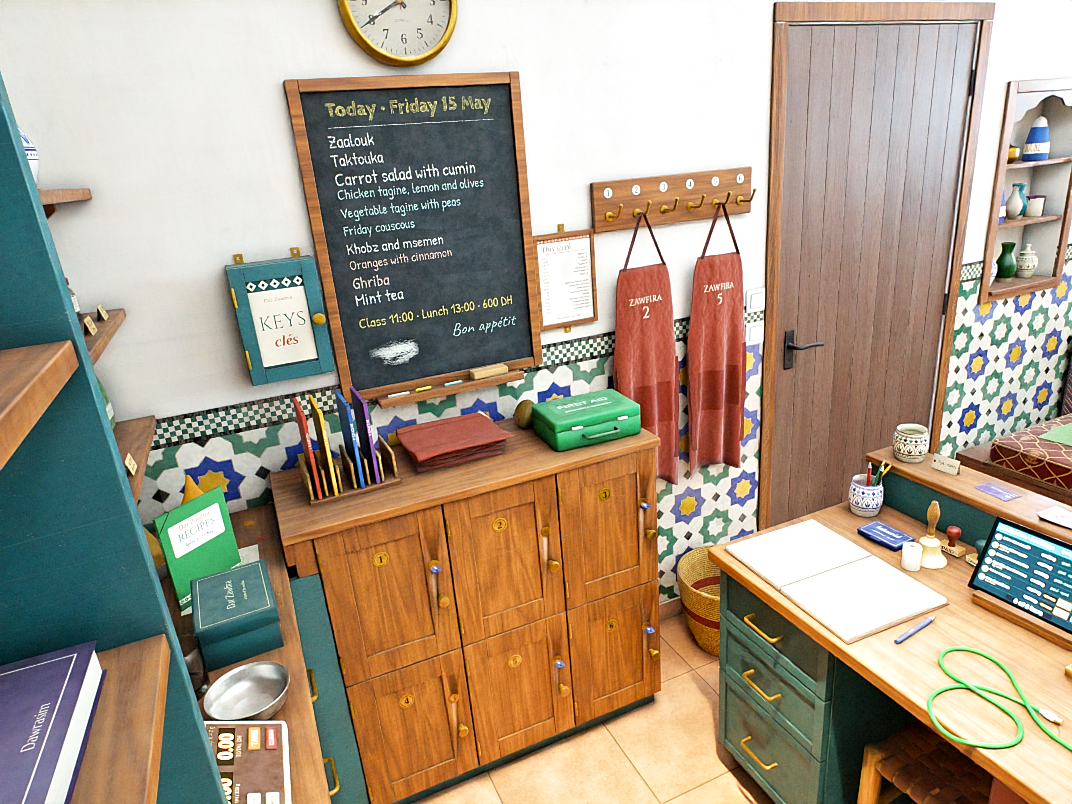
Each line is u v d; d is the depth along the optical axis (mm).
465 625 1889
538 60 1936
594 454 1894
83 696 541
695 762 2108
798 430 2770
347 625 1743
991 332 3084
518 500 1846
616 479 1967
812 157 2418
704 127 2209
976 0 2517
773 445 2736
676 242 2287
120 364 1727
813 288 2590
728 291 2364
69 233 1609
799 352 2653
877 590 1586
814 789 1674
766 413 2651
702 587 2704
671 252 2290
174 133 1637
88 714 543
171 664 654
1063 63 2793
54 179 1569
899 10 2372
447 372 2072
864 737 1677
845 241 2589
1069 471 2788
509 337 2123
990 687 1306
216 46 1622
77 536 589
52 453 564
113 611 619
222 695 1222
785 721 1725
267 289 1732
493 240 2015
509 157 1966
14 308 526
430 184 1897
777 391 2663
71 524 585
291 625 1428
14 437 378
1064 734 1194
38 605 592
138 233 1664
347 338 1923
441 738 1973
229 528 1592
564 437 1915
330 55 1724
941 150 2658
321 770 1075
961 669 1355
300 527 1635
